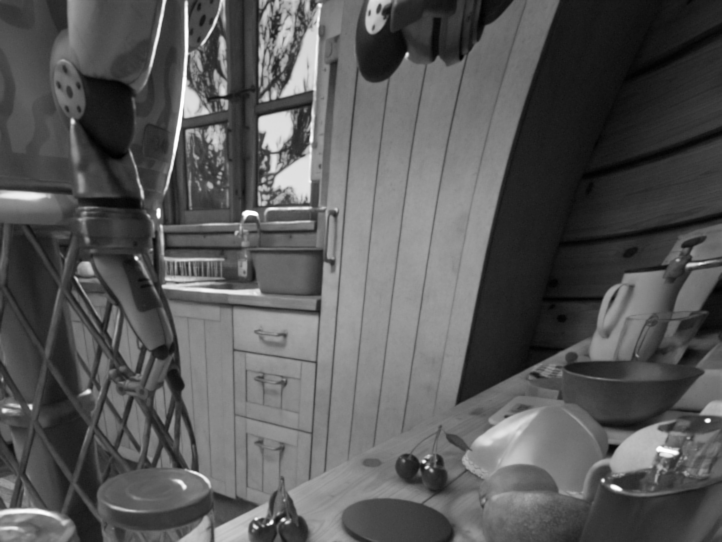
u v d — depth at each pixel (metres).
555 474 0.553
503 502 0.402
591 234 1.551
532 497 0.385
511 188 1.196
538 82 1.111
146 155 0.556
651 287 1.037
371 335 1.466
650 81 1.444
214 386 1.931
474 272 1.243
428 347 1.377
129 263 0.437
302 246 2.126
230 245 2.349
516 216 1.272
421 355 1.396
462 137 1.181
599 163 1.509
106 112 0.383
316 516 0.516
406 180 1.274
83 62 0.369
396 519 0.495
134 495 0.324
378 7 0.541
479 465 0.607
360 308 1.459
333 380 1.595
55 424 0.736
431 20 0.529
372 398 1.532
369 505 0.522
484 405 0.880
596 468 0.481
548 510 0.377
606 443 0.568
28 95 0.497
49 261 0.563
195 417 2.061
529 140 1.178
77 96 0.378
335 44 1.321
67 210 0.544
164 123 0.560
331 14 1.615
